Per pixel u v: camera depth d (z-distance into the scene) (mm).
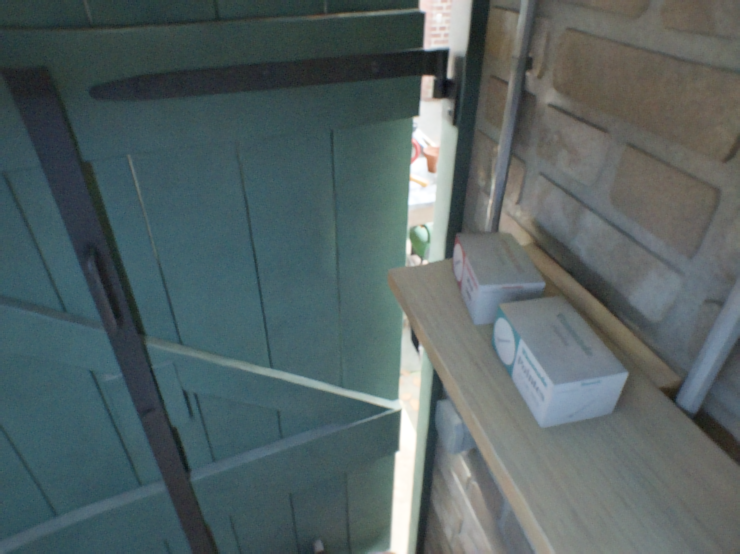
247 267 749
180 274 712
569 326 390
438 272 524
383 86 659
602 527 306
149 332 741
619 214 451
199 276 725
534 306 409
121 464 854
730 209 350
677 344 412
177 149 621
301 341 870
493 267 455
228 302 768
